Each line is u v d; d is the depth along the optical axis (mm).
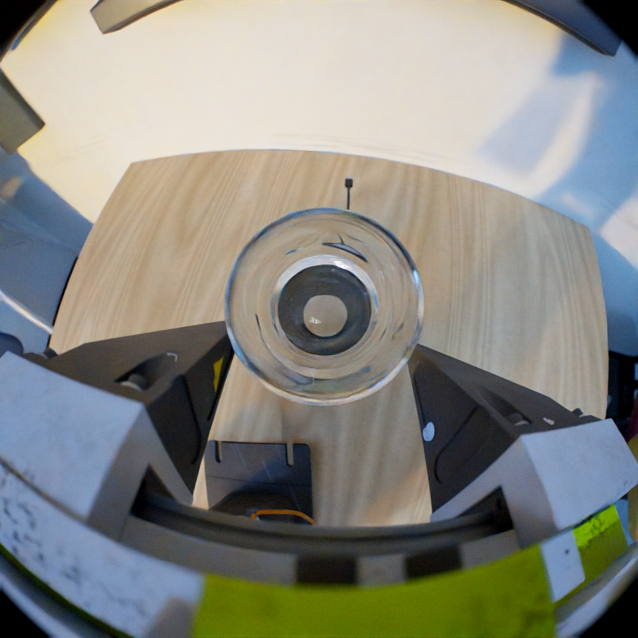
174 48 216
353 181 380
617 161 176
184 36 199
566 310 293
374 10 157
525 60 144
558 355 278
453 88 230
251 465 276
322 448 285
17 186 535
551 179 289
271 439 292
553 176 282
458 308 313
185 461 51
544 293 304
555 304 298
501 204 350
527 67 151
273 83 286
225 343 79
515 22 104
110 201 441
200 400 60
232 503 235
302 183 388
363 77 255
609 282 427
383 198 367
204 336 74
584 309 289
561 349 280
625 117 109
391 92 268
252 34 206
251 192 393
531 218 339
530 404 52
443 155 346
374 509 258
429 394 79
